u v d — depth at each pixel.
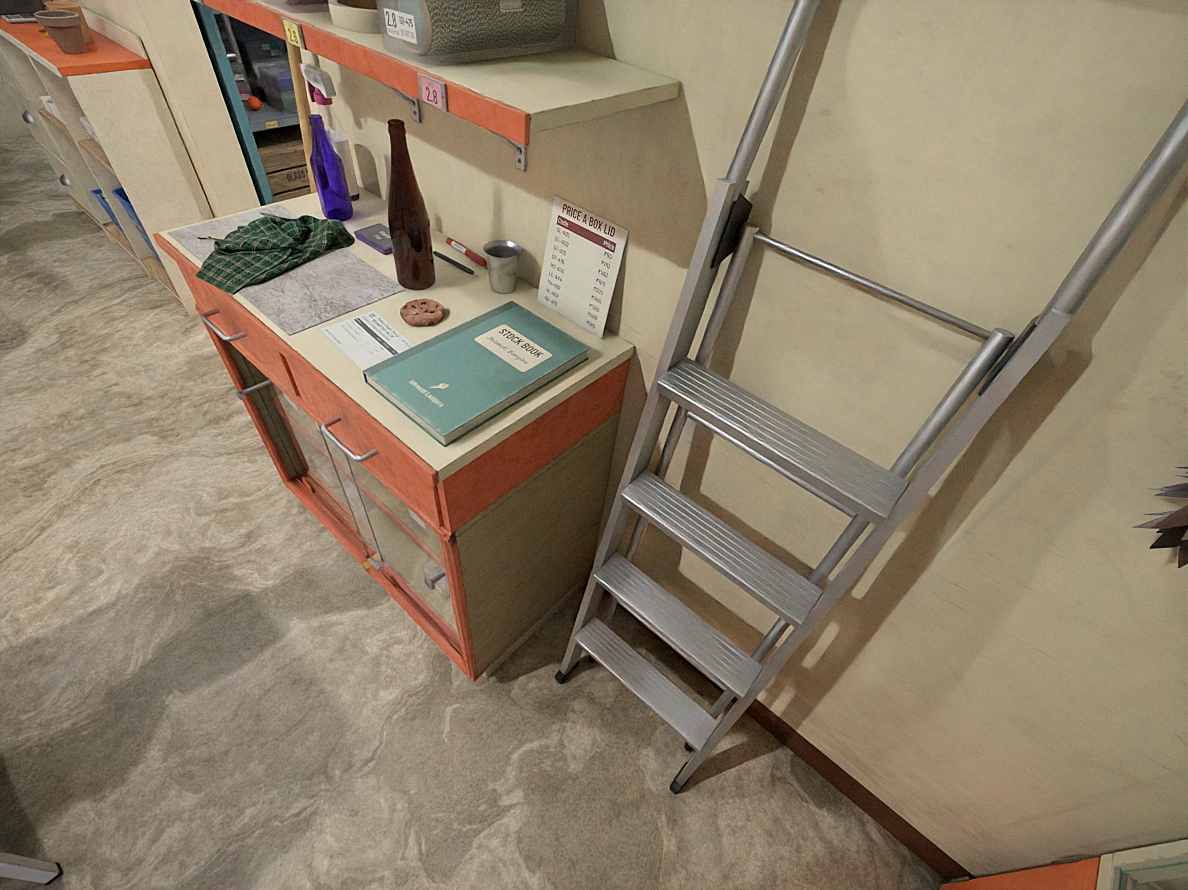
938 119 0.563
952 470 0.743
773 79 0.600
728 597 1.234
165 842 1.151
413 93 0.648
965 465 0.727
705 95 0.703
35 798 1.180
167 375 2.098
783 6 0.600
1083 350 0.582
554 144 0.903
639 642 1.553
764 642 1.029
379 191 1.322
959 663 0.902
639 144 0.801
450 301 1.052
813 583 0.897
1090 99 0.486
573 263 0.988
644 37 0.717
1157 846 0.771
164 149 1.984
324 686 1.391
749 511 1.045
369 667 1.434
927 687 0.976
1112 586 0.684
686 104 0.725
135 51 1.840
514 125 0.571
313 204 1.268
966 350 0.656
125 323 2.282
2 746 1.238
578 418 1.010
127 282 2.478
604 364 0.965
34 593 1.480
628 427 1.157
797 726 1.319
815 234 0.702
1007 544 0.745
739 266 0.757
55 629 1.422
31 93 2.225
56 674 1.350
